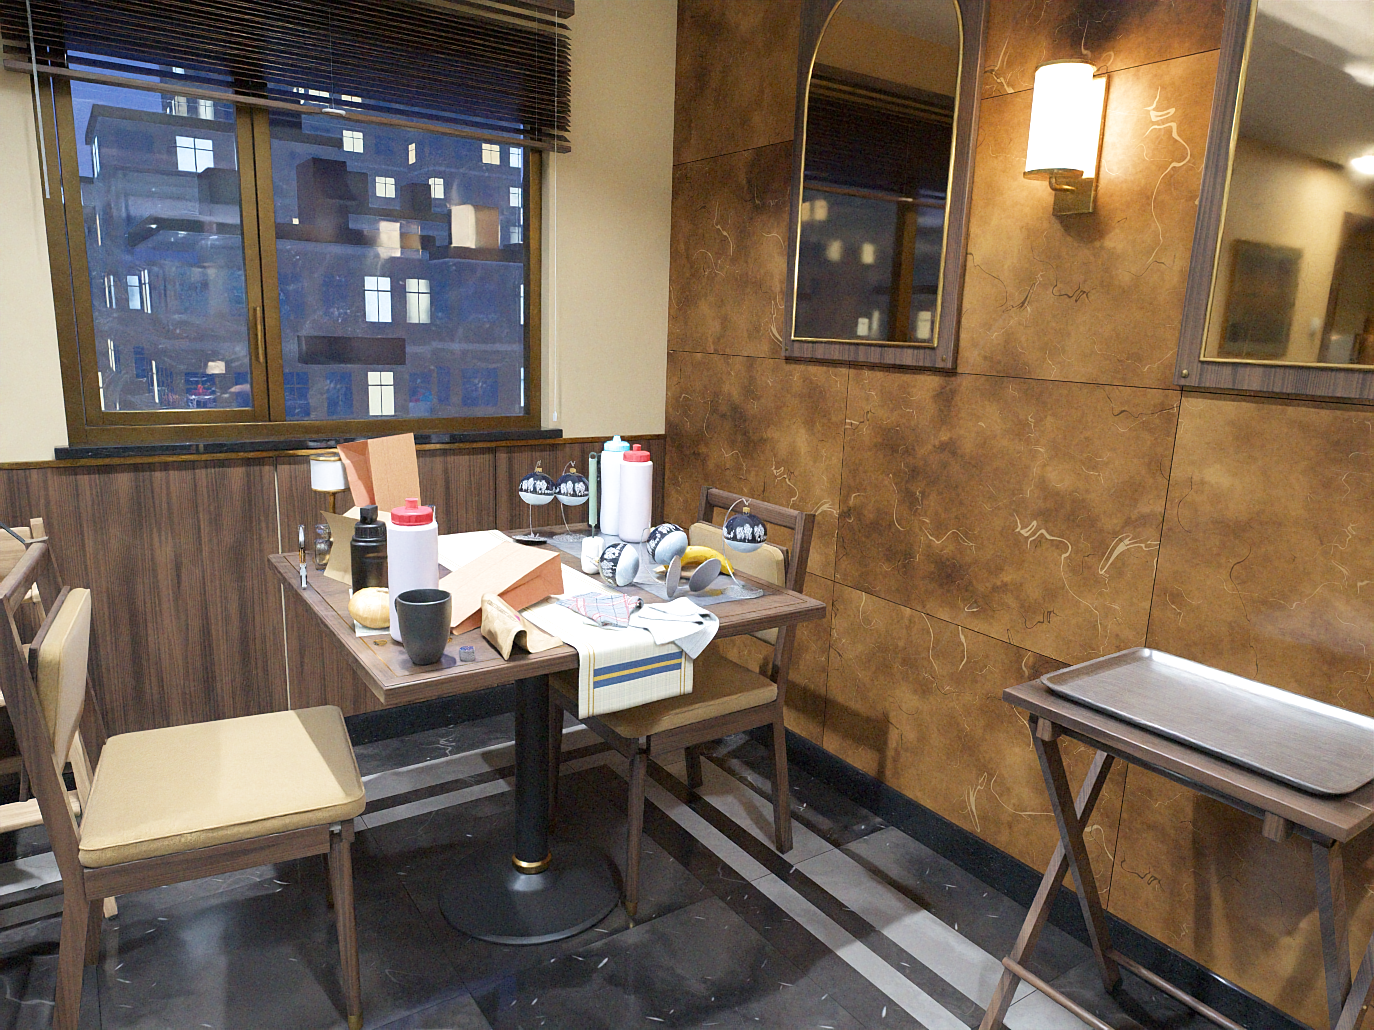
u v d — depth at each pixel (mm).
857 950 1972
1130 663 1643
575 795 2573
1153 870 1884
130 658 2421
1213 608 1738
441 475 2806
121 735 1800
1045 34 1918
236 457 2471
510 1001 1788
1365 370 1480
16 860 2180
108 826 1480
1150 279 1782
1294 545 1614
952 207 2123
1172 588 1800
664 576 2039
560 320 2946
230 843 1528
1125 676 1581
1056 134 1779
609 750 2850
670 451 3233
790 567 2176
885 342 2321
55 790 1406
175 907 2031
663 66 2981
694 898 2130
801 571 2172
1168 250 1748
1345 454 1538
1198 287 1688
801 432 2656
